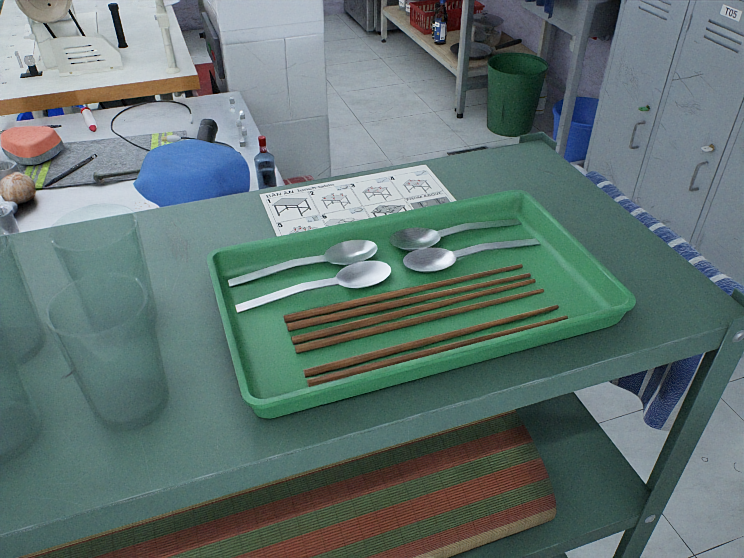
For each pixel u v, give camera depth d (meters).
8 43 1.966
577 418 0.890
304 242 0.649
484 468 0.725
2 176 1.347
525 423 0.883
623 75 2.209
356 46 4.109
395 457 0.726
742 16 1.728
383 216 0.669
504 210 0.712
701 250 2.044
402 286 0.622
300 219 0.718
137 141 1.546
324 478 0.706
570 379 0.550
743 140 1.809
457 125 3.237
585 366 0.547
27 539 0.441
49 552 0.640
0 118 3.309
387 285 0.623
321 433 0.493
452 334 0.563
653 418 0.814
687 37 1.917
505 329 0.576
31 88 1.702
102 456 0.477
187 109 1.694
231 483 0.479
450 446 0.739
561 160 0.822
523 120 3.080
